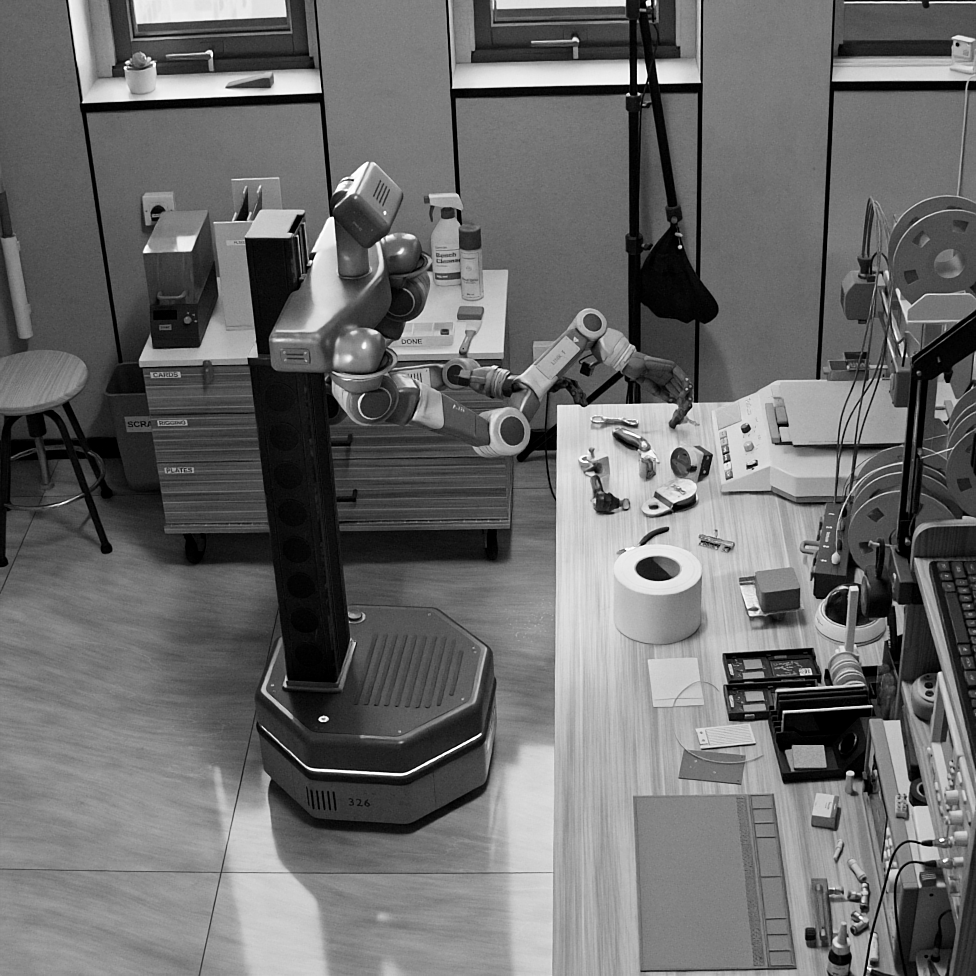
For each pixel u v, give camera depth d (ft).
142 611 15.228
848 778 9.234
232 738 13.773
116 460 17.351
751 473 11.638
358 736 12.452
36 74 15.442
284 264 11.261
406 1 15.007
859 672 9.814
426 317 14.960
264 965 11.774
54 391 15.324
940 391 12.275
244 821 12.975
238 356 14.528
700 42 15.108
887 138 15.452
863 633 10.304
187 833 12.887
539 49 15.822
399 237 12.033
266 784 13.309
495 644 14.641
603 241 16.069
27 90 15.520
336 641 12.803
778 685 10.014
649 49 14.345
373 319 11.307
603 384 16.029
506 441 11.450
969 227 10.229
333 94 15.456
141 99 15.534
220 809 13.093
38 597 15.462
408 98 15.451
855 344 16.488
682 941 8.459
